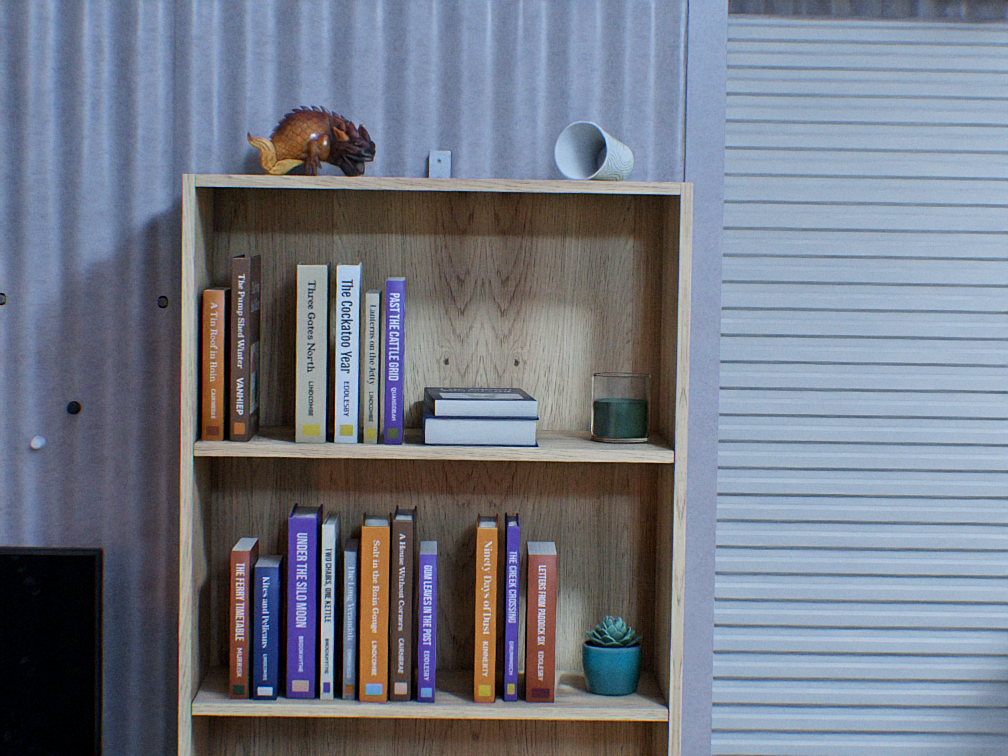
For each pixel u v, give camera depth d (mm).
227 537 3688
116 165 3683
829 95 6834
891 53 6835
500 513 3693
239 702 3439
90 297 3686
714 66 3671
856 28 6821
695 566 3722
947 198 6855
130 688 3723
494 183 3386
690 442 3709
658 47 3686
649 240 3669
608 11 3679
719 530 6918
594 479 3692
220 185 3379
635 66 3677
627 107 3676
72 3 3656
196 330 3428
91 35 3659
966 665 6955
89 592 3627
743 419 6898
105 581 3727
